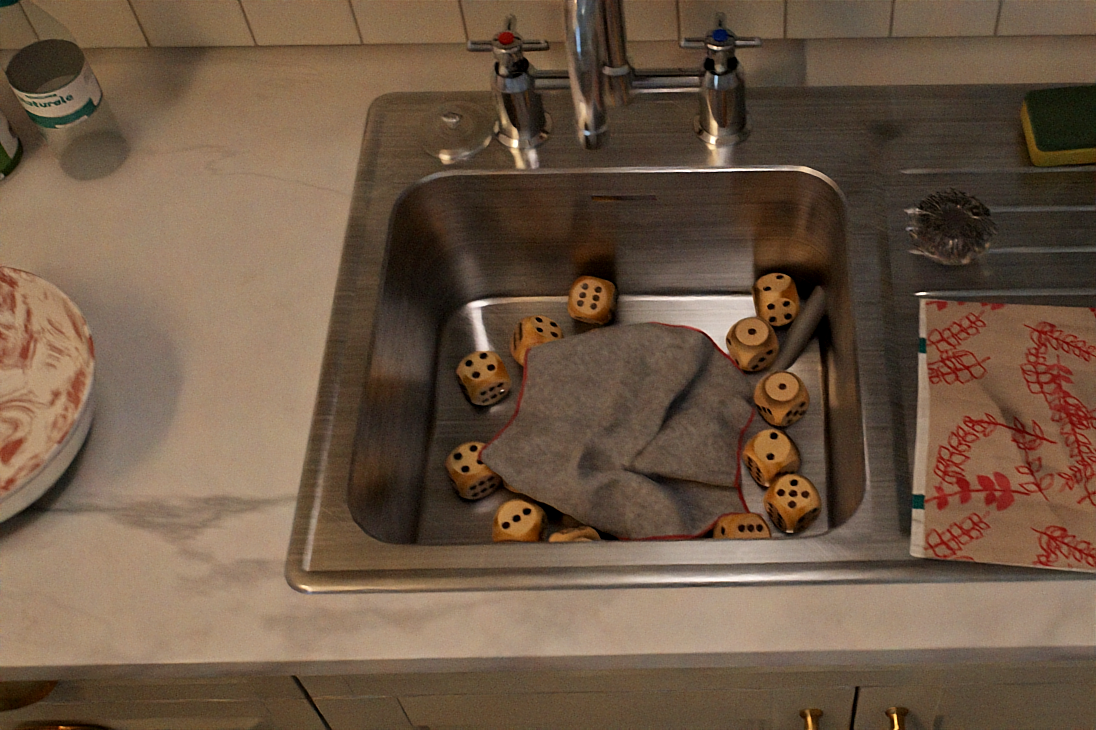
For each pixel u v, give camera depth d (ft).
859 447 3.857
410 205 4.371
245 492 3.762
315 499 3.739
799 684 4.038
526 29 4.645
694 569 3.628
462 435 4.518
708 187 4.443
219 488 3.768
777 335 4.734
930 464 3.809
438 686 3.995
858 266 4.172
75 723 4.205
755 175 4.408
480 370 4.499
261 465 3.807
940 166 4.406
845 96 4.548
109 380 3.956
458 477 4.296
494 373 4.494
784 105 4.528
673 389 4.442
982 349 4.016
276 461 3.814
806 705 4.166
